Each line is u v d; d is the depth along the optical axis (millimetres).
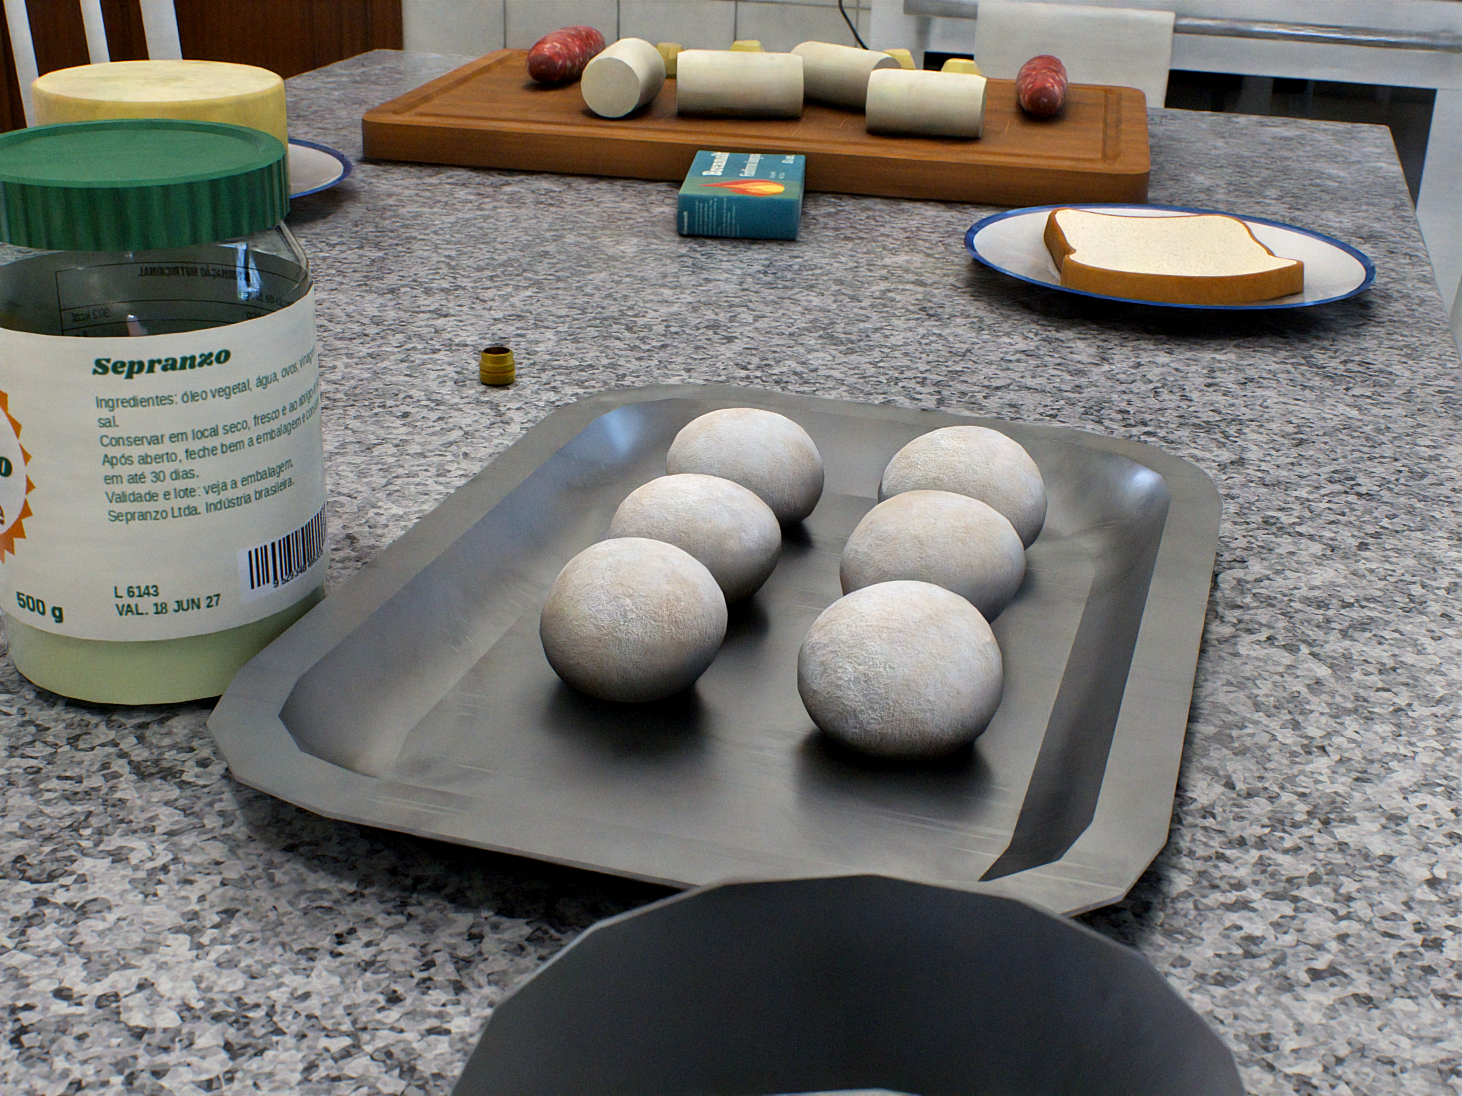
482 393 710
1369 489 646
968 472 560
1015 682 502
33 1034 357
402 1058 355
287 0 3251
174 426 444
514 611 531
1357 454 678
